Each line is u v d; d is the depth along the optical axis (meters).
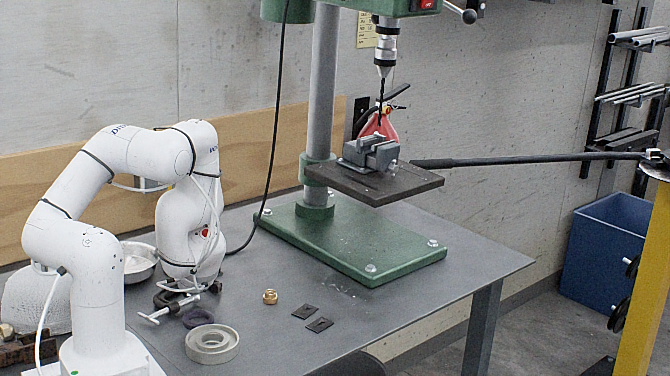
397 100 2.347
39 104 1.558
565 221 3.443
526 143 2.977
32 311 1.356
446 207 2.729
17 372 1.269
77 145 1.629
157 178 1.228
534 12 2.721
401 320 1.506
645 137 3.349
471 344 1.903
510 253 1.824
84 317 1.142
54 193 1.188
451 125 2.588
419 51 2.345
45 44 1.527
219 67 1.841
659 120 3.661
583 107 3.212
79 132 1.640
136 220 1.796
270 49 1.933
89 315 1.139
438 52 2.412
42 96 1.557
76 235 1.122
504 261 1.782
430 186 1.681
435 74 2.437
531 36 2.757
